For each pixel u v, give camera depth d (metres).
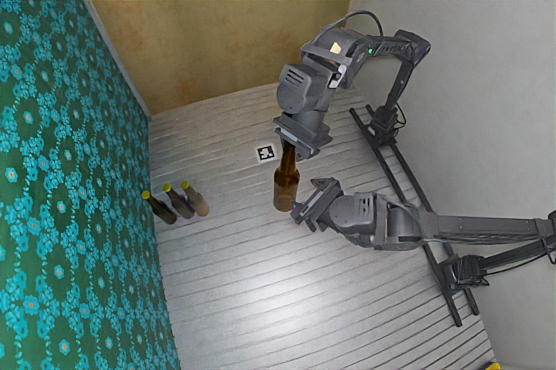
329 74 0.371
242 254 0.919
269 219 0.979
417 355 0.742
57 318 0.330
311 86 0.354
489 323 0.995
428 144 1.269
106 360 0.410
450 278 0.801
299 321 0.813
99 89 0.714
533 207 0.714
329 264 0.902
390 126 0.996
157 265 0.872
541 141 0.632
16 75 0.335
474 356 0.718
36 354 0.254
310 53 0.387
